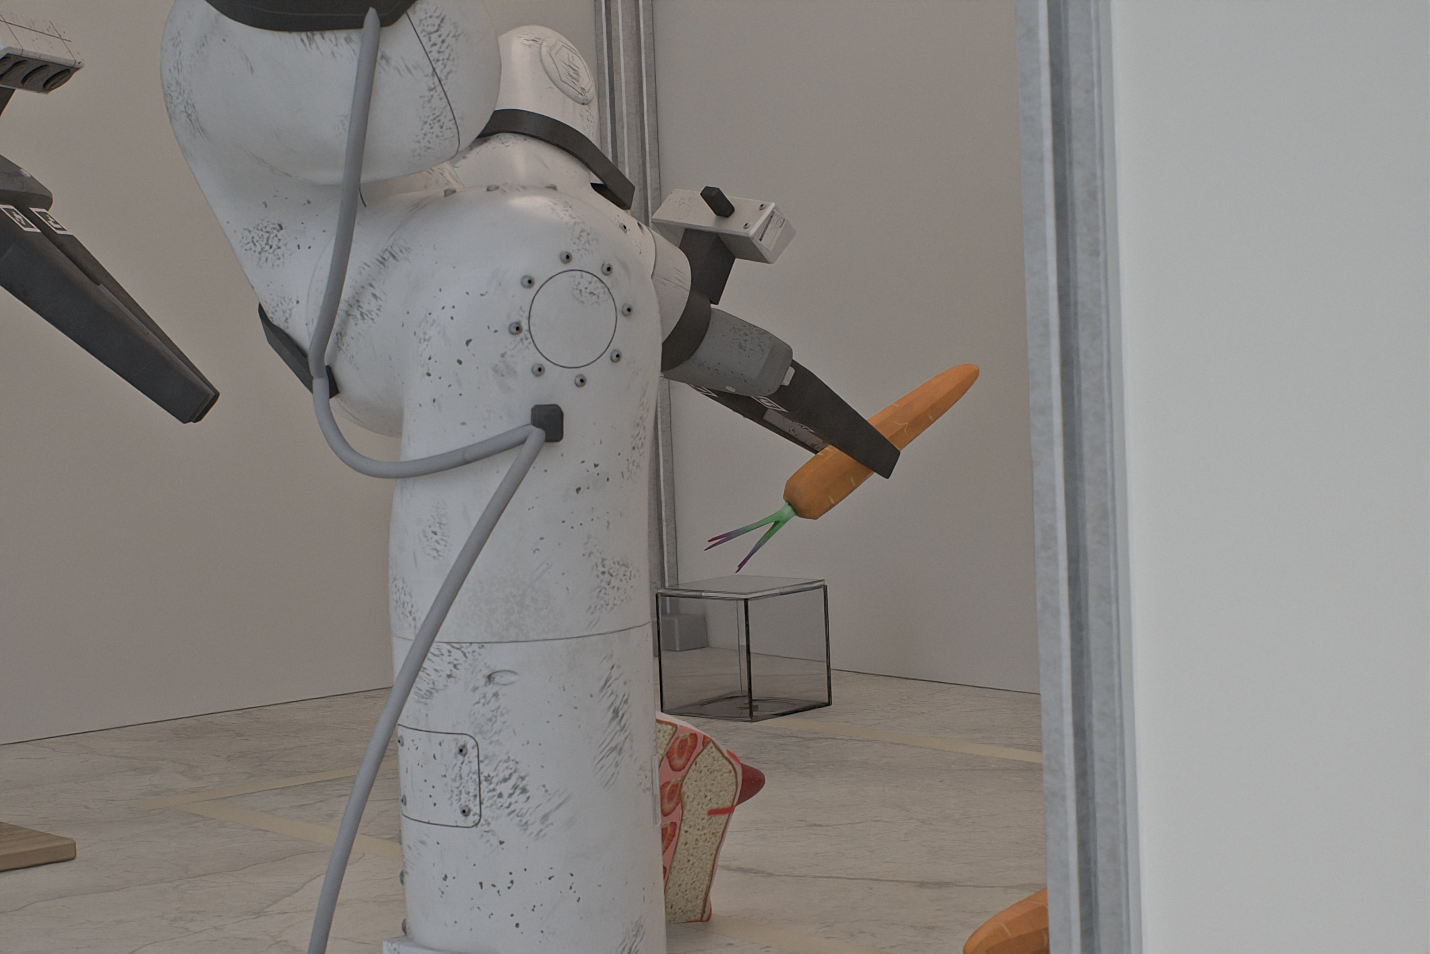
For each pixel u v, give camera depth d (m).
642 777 1.207
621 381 1.183
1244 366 0.864
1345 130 0.886
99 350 1.476
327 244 1.262
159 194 2.150
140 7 2.136
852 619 2.247
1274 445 0.873
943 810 1.728
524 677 1.178
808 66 2.234
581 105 1.792
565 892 1.186
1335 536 0.889
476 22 1.169
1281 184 0.871
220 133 1.215
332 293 1.207
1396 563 0.905
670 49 2.347
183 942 1.489
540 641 1.178
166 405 1.481
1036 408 0.863
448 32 1.156
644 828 1.209
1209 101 0.853
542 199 1.179
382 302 1.194
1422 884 0.917
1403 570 0.907
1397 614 0.906
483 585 1.176
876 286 2.200
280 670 2.219
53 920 1.549
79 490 2.121
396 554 1.200
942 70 2.134
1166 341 0.846
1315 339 0.881
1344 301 0.888
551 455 1.172
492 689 1.179
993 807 1.731
